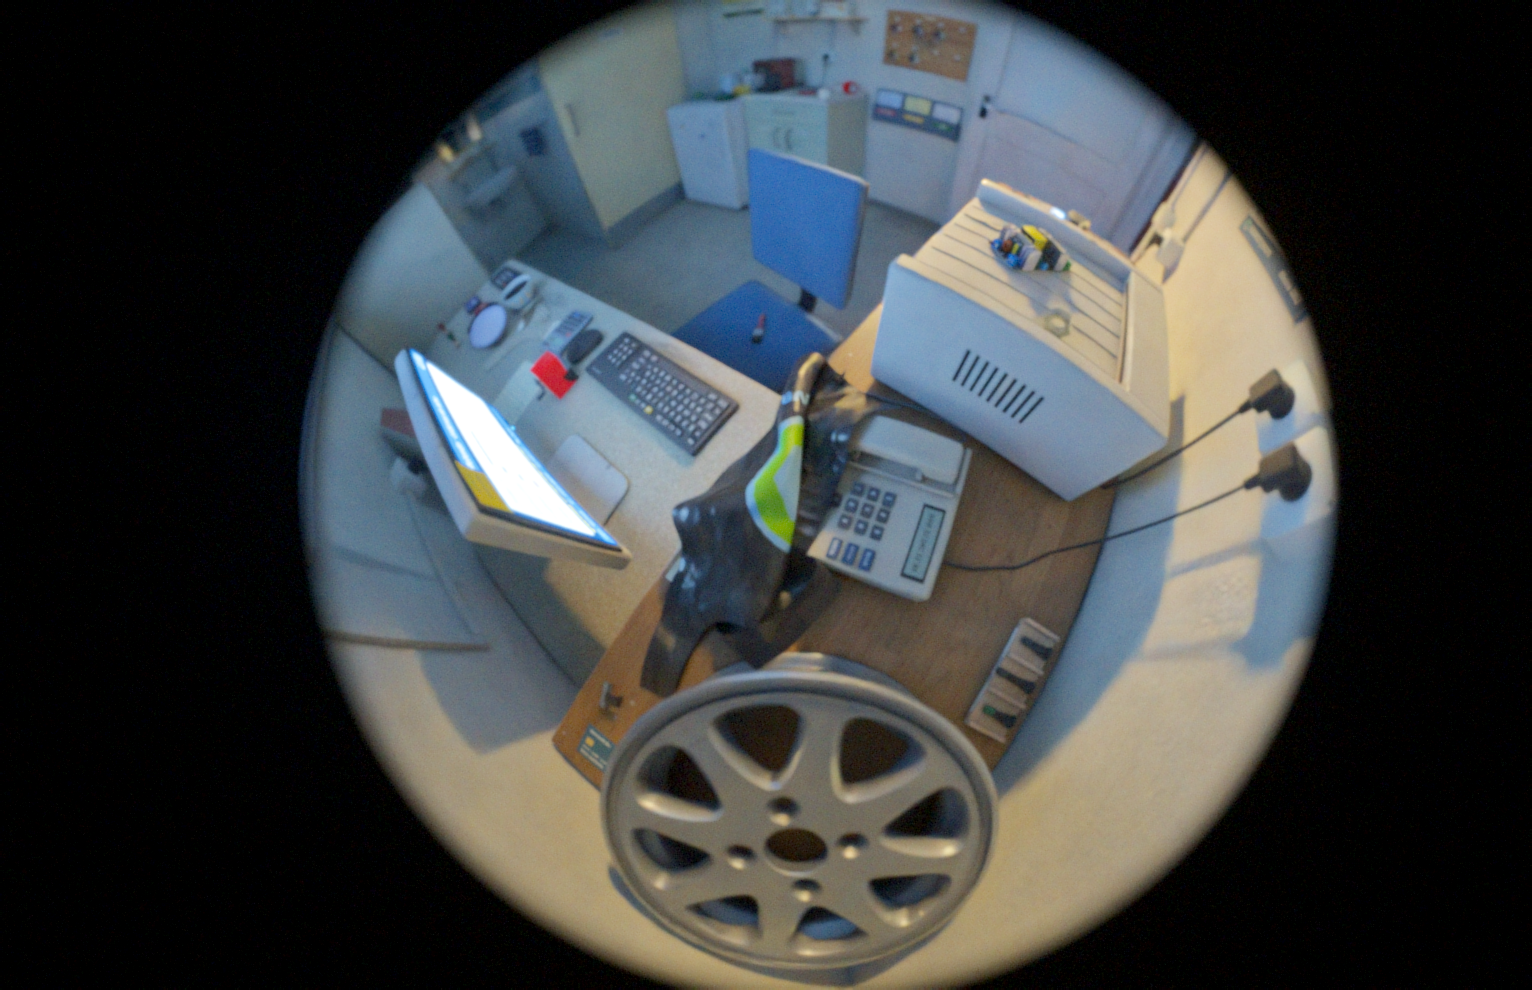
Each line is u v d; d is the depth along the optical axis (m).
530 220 2.097
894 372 0.478
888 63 1.095
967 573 0.435
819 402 0.501
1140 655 0.263
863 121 1.522
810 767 0.244
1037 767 0.294
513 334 0.815
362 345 0.555
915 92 1.225
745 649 0.379
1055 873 0.154
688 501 0.422
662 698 0.381
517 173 1.643
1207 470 0.277
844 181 0.678
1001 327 0.314
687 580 0.423
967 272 0.371
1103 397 0.292
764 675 0.263
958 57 0.894
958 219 0.416
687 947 0.153
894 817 0.226
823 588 0.397
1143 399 0.286
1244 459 0.215
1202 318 0.351
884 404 0.457
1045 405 0.356
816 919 0.211
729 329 1.129
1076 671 0.352
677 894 0.186
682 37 1.034
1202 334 0.347
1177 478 0.335
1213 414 0.290
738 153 1.693
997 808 0.217
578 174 1.404
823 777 0.242
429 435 0.261
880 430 0.419
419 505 0.512
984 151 1.306
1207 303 0.338
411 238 0.537
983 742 0.362
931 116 1.305
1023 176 1.307
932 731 0.253
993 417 0.428
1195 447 0.314
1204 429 0.304
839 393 0.506
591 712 0.368
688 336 1.124
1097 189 1.095
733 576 0.393
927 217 2.005
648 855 0.215
